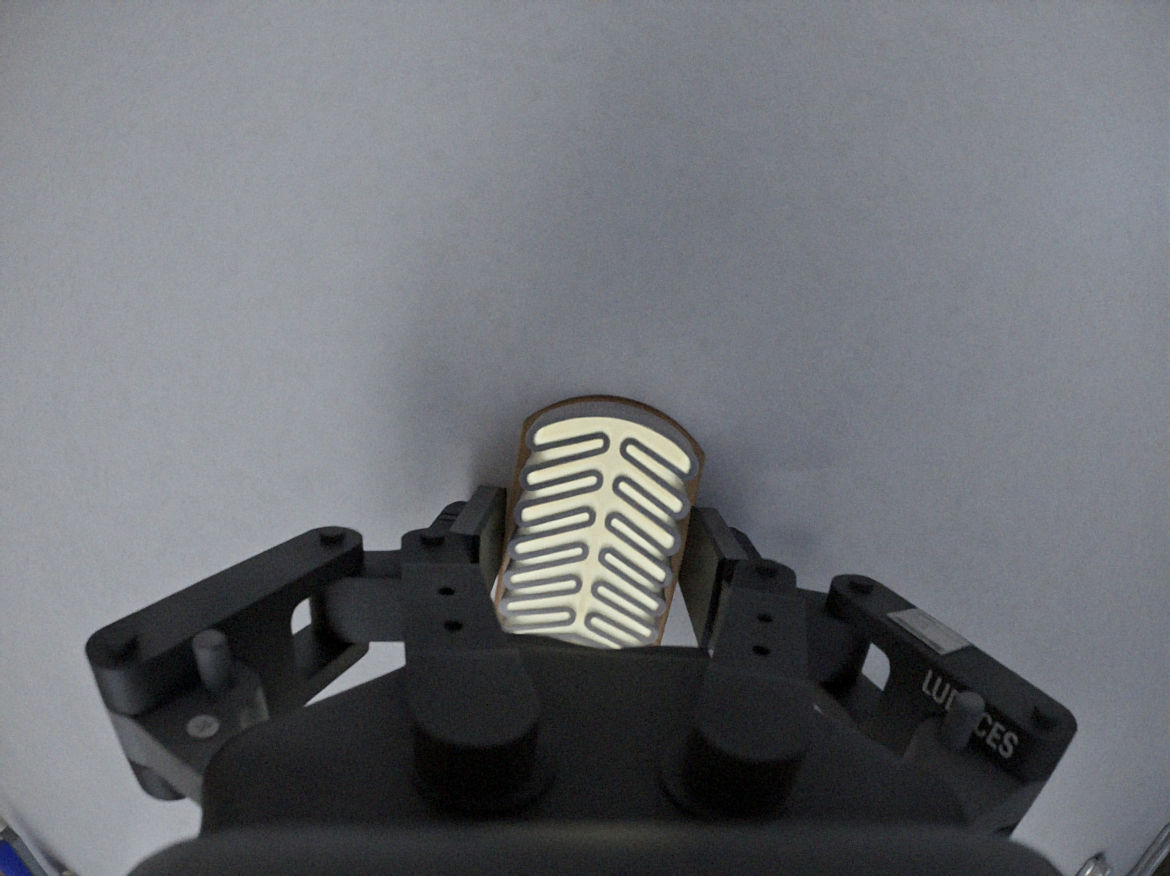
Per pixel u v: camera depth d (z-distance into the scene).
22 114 0.147
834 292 0.143
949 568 0.149
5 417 0.164
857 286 0.142
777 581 0.097
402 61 0.141
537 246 0.146
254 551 0.160
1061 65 0.125
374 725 0.051
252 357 0.153
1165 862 0.878
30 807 0.213
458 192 0.145
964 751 0.056
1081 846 0.162
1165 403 0.137
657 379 0.148
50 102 0.146
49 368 0.159
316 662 0.086
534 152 0.143
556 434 0.140
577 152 0.142
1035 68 0.127
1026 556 0.147
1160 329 0.134
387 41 0.140
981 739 0.056
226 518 0.159
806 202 0.140
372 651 0.161
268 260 0.149
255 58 0.142
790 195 0.140
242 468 0.157
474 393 0.151
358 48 0.141
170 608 0.061
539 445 0.127
